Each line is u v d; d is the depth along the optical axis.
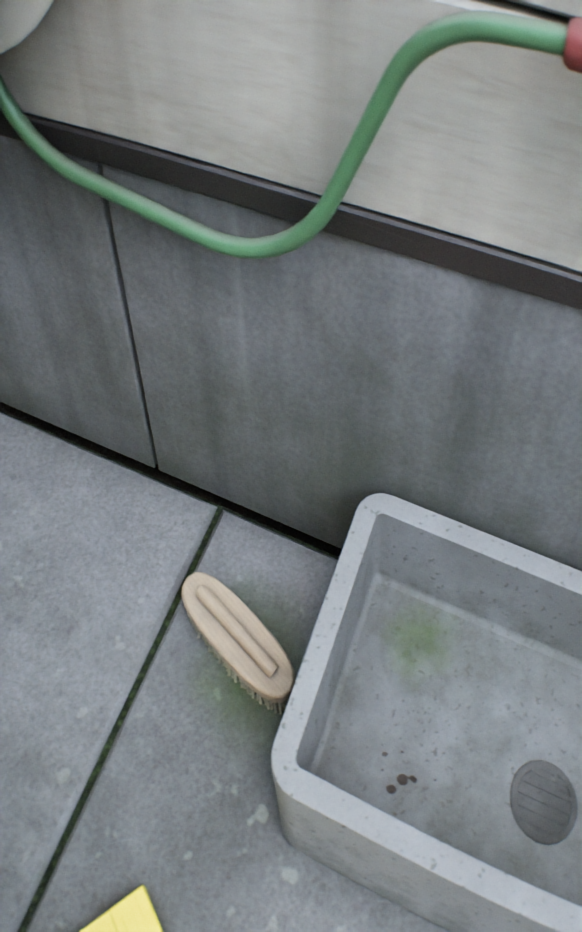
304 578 0.894
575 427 0.646
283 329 0.729
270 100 0.584
